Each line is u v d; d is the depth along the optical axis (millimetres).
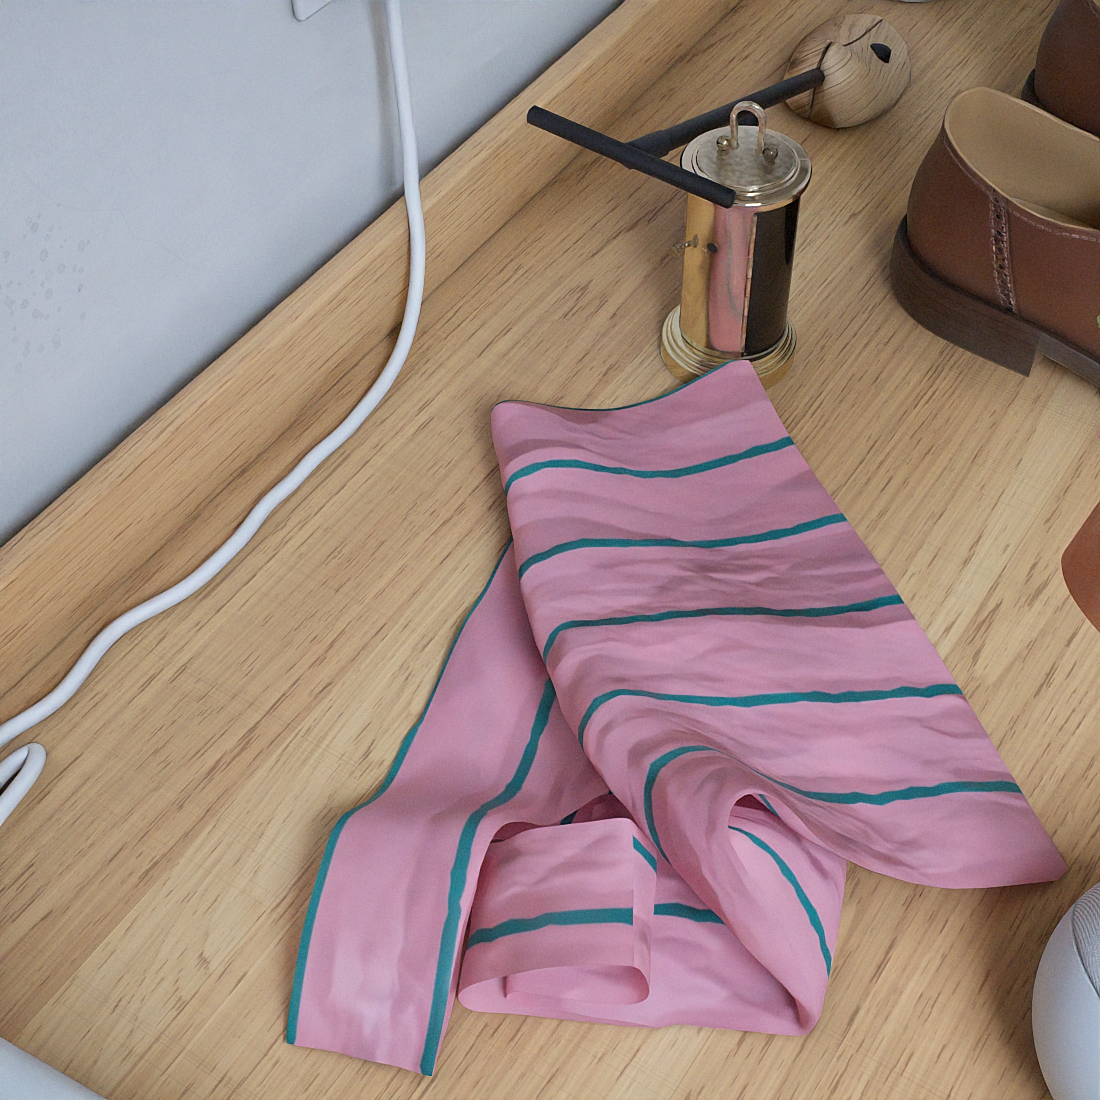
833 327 768
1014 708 629
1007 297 728
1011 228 708
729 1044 544
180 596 664
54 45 569
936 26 928
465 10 771
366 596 669
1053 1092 502
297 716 631
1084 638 650
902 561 677
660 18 869
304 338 711
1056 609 660
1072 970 491
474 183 777
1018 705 630
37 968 565
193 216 667
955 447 718
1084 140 735
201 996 558
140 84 612
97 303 640
